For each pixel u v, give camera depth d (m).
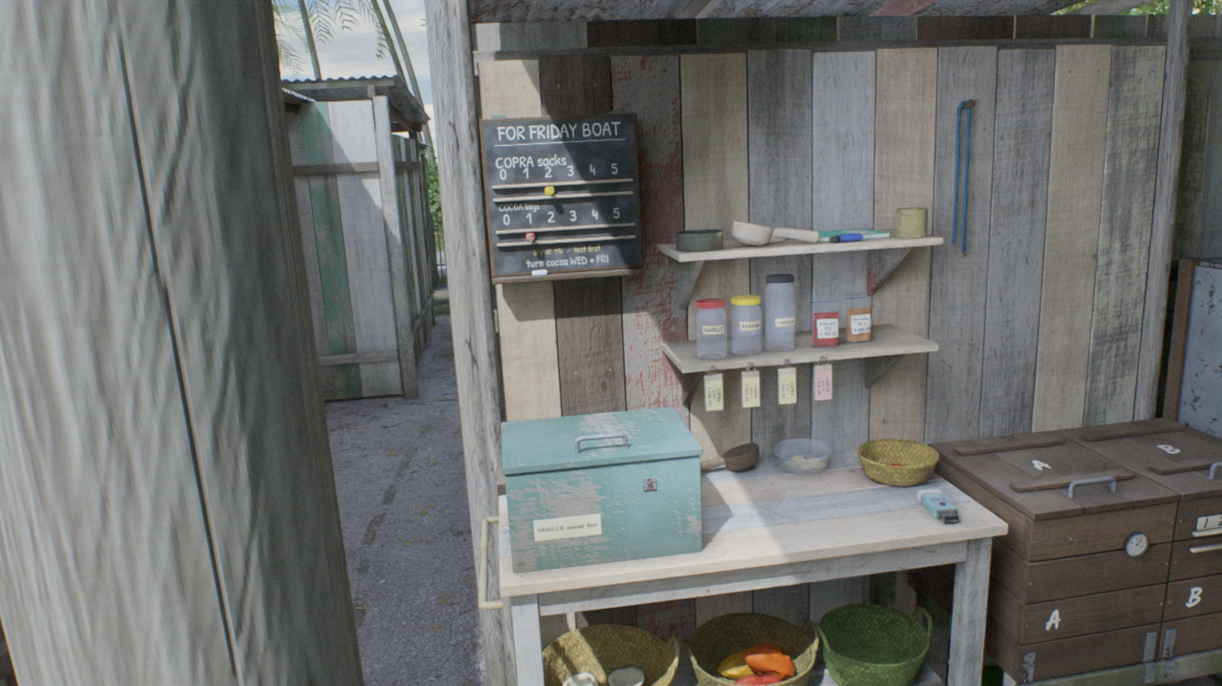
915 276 2.540
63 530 0.119
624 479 1.876
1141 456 2.319
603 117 2.239
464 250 2.421
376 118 5.868
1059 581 2.066
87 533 0.120
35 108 0.107
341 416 5.972
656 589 1.939
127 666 0.125
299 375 0.141
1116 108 2.521
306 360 0.150
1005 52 2.426
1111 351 2.709
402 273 6.136
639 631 2.417
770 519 2.102
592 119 2.235
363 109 5.929
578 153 2.249
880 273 2.420
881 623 2.508
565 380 2.441
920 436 2.666
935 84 2.415
